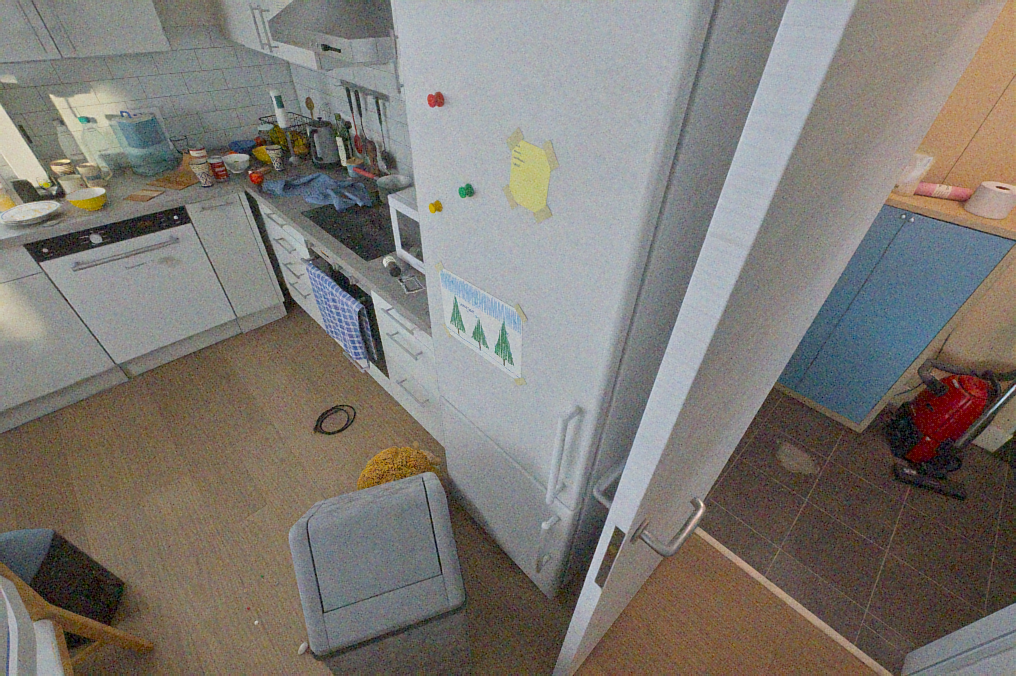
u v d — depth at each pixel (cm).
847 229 72.5
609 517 71.5
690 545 180.4
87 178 211.0
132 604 158.3
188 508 186.3
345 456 208.0
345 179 232.1
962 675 127.7
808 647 154.2
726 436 105.1
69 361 212.6
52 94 206.0
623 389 95.5
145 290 220.6
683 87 53.0
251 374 247.1
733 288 39.4
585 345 83.6
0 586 100.3
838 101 33.2
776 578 171.5
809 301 85.9
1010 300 192.7
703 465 101.0
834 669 149.5
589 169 65.5
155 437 213.1
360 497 111.4
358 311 185.5
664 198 65.8
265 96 265.3
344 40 129.1
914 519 192.0
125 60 217.2
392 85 201.0
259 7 182.1
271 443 212.4
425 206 102.5
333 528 96.4
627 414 107.9
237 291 252.6
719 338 45.5
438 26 74.6
